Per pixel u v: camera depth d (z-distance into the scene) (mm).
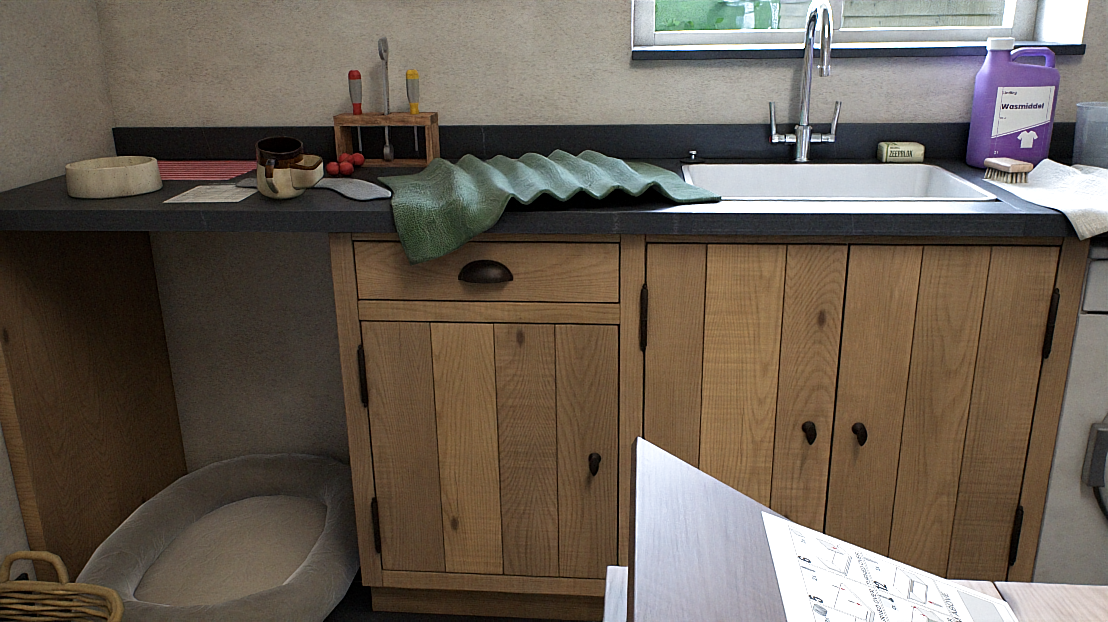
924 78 2053
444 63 2142
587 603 1930
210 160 2238
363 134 2194
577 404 1732
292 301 2371
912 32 2266
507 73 2136
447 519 1839
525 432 1761
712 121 2127
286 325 2395
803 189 2022
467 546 1855
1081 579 1770
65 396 2014
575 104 2144
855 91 2076
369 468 1819
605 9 2070
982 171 1908
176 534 2180
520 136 2160
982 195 1669
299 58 2171
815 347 1652
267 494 2369
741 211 1563
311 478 2336
